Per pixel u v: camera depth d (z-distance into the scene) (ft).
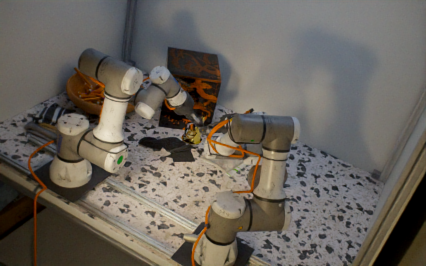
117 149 4.536
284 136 4.155
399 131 5.981
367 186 6.136
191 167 5.716
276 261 4.777
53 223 7.015
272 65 6.389
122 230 4.666
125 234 4.661
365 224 5.519
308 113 6.447
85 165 4.924
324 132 6.458
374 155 6.270
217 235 4.255
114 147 4.532
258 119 4.100
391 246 4.584
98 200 4.959
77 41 6.280
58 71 6.199
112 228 4.690
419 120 5.494
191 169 5.685
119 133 4.536
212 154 4.654
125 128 6.085
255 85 6.634
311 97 6.328
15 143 5.419
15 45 5.354
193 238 4.456
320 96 6.264
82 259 6.604
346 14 5.674
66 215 4.973
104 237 4.837
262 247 4.893
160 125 6.235
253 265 4.674
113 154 4.509
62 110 5.968
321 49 5.992
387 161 6.119
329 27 5.831
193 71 5.958
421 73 5.571
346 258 5.011
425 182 4.370
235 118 4.105
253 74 6.576
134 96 4.925
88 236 6.952
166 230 4.814
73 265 6.494
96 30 6.538
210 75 5.967
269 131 4.104
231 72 6.720
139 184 5.286
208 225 4.242
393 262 3.992
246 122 4.050
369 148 6.260
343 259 4.990
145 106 4.887
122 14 6.917
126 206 4.971
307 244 5.061
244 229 4.260
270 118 4.147
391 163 6.126
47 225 6.962
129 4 6.901
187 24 6.716
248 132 4.053
